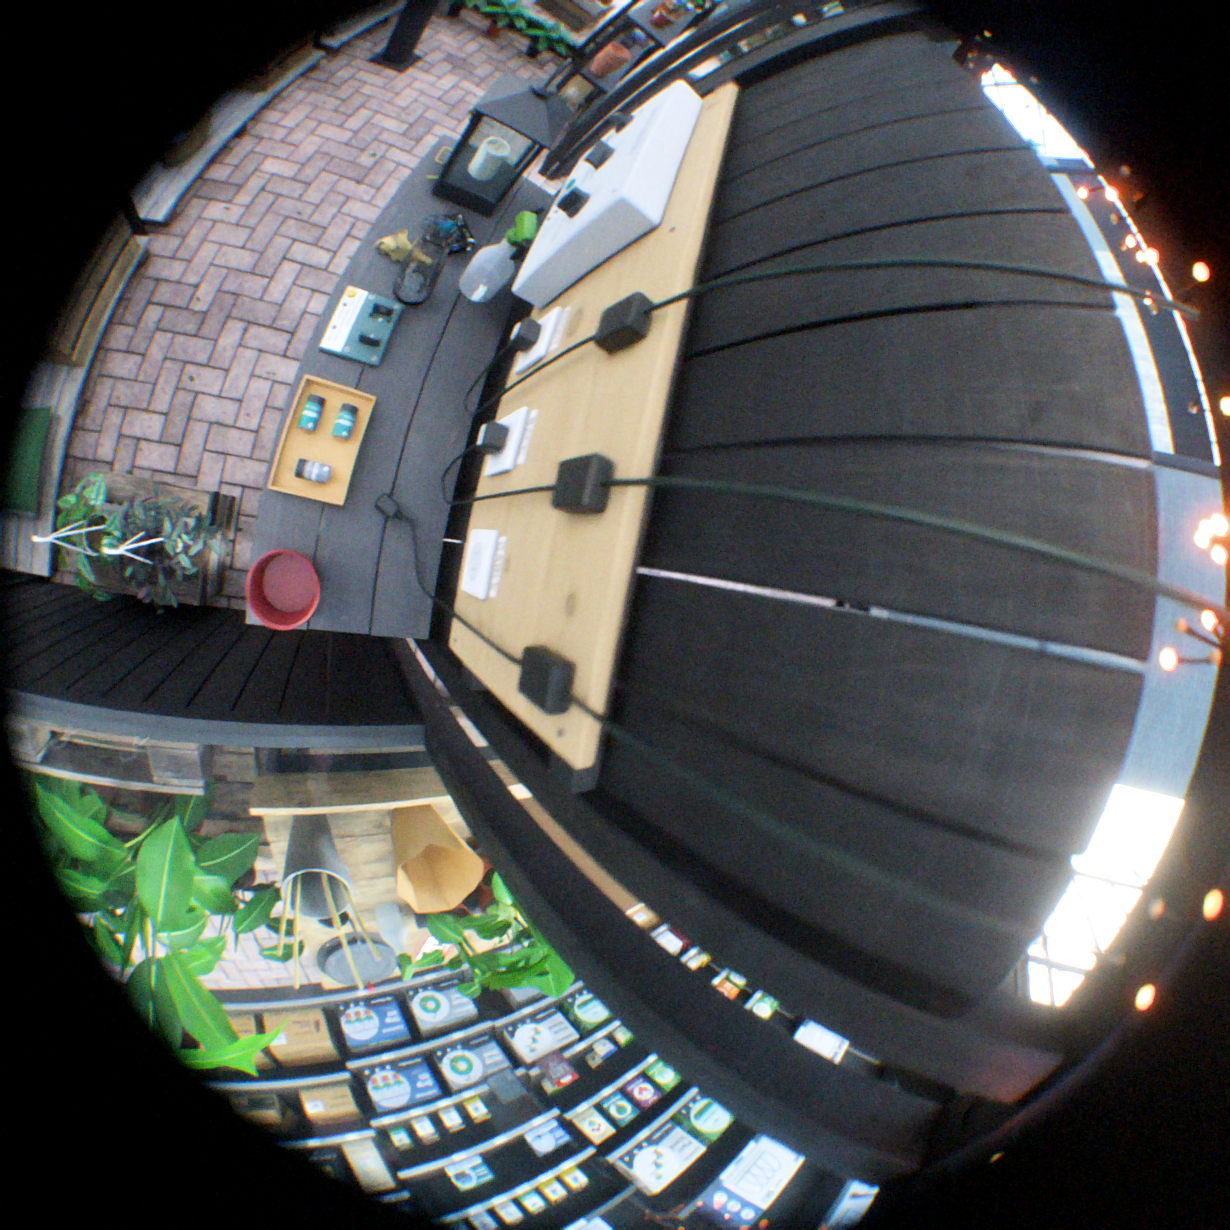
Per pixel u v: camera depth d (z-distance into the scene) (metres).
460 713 1.505
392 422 0.558
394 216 0.417
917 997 0.109
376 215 0.881
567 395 0.359
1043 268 0.081
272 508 0.436
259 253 0.611
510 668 0.370
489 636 0.417
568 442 0.342
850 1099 0.104
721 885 0.223
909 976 0.126
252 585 0.389
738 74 0.258
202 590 0.682
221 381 0.706
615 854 0.274
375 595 0.597
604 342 0.292
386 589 0.611
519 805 0.491
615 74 0.867
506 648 0.381
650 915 2.628
